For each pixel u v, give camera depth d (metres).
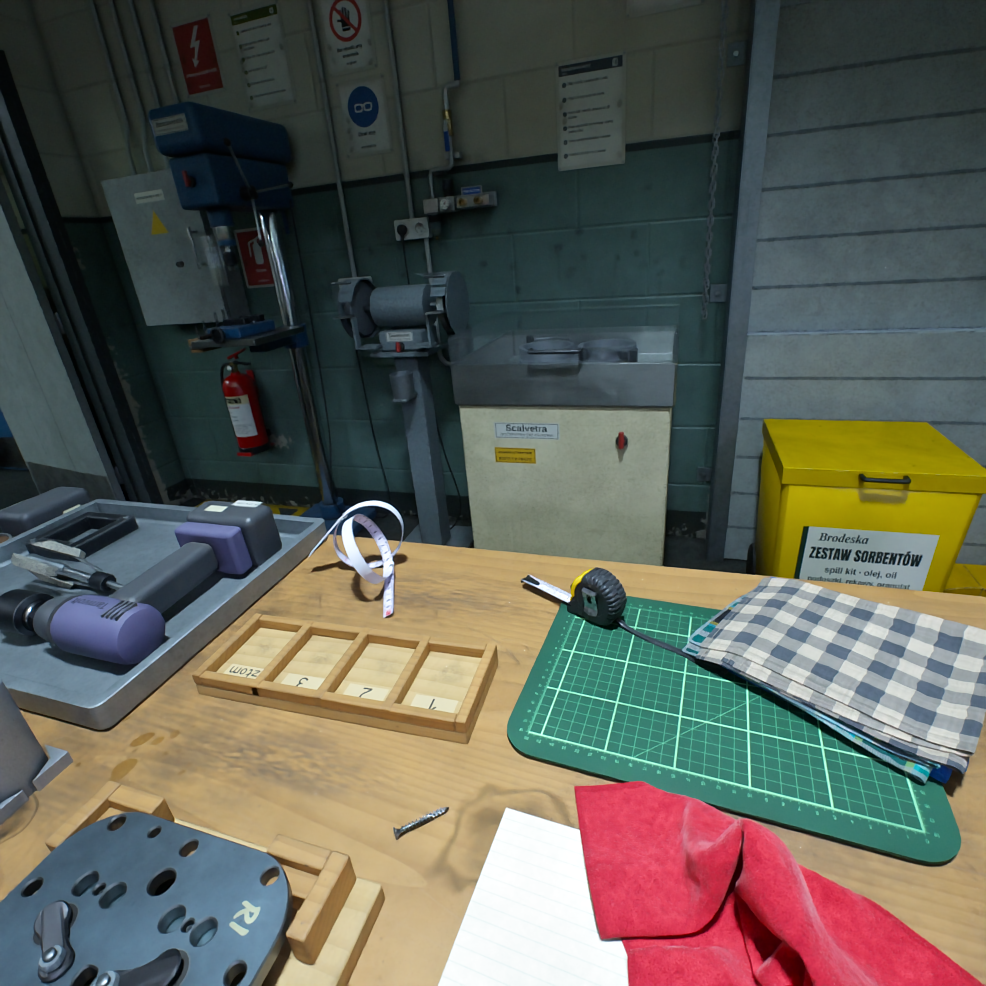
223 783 0.412
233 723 0.466
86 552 0.758
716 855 0.294
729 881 0.289
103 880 0.311
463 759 0.416
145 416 2.870
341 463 2.747
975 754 0.383
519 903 0.318
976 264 1.587
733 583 0.592
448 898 0.326
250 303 2.522
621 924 0.296
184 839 0.330
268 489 2.975
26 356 2.755
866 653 0.443
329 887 0.301
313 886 0.302
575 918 0.308
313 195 2.218
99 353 2.613
